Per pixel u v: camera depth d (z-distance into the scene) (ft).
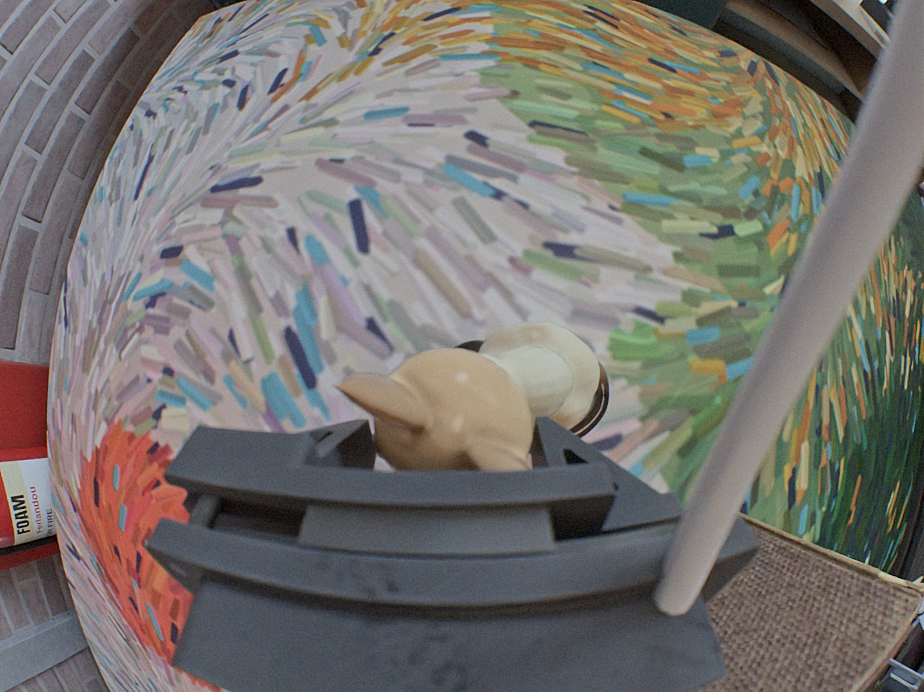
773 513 0.671
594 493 0.178
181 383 0.757
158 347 0.770
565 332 0.618
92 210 0.849
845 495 0.654
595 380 0.610
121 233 0.822
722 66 0.829
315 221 0.788
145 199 0.830
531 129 0.799
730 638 0.300
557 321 0.745
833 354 0.709
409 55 0.843
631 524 0.240
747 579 0.389
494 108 0.809
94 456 0.742
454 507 0.179
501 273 0.760
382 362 0.747
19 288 0.880
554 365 0.496
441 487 0.187
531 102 0.809
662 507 0.249
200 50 0.919
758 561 0.409
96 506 0.723
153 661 0.649
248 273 0.780
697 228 0.760
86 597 0.676
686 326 0.735
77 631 0.860
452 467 0.300
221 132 0.841
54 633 0.642
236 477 0.184
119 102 1.218
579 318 0.745
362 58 0.849
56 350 0.791
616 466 0.297
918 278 0.715
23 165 0.684
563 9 0.862
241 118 0.842
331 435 0.298
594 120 0.799
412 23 0.864
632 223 0.765
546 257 0.761
